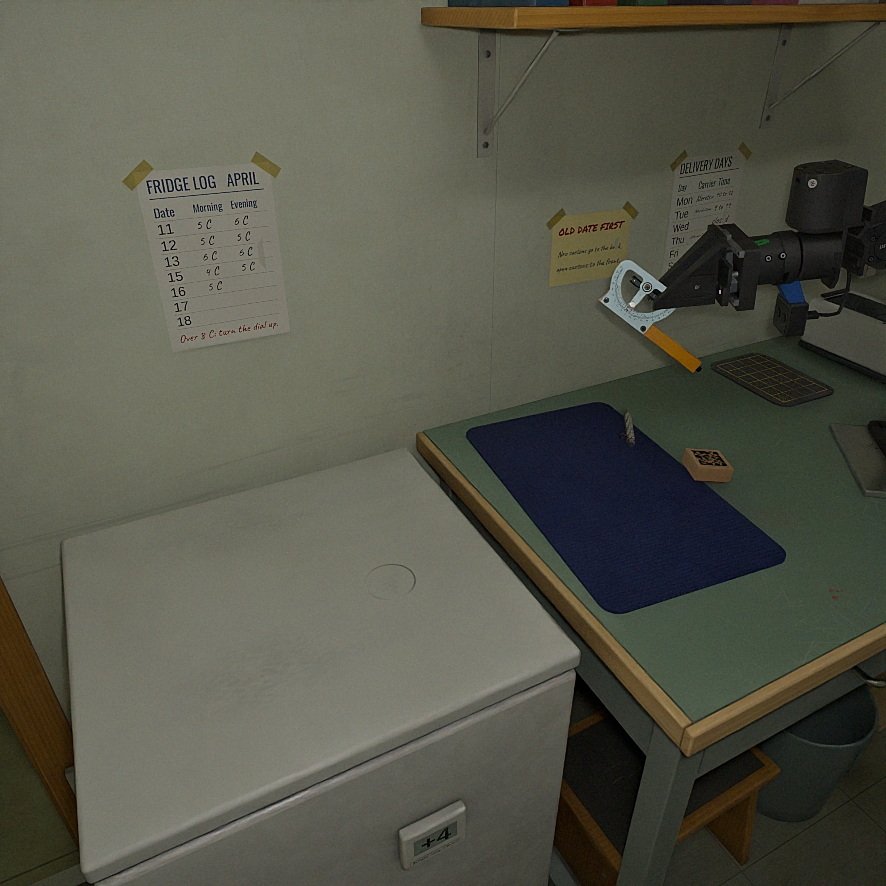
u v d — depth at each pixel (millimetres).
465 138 908
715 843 1336
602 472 981
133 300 816
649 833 804
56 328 793
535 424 1094
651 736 750
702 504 917
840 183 739
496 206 976
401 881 769
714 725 643
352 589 794
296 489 959
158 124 744
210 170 787
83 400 844
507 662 704
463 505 1089
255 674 694
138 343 842
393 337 1000
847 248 812
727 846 1320
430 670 697
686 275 805
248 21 737
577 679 1662
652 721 759
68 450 865
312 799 624
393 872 751
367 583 802
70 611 768
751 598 778
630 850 856
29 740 1029
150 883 578
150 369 864
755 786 1183
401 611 765
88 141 723
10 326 771
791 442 1053
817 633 734
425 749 668
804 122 1165
